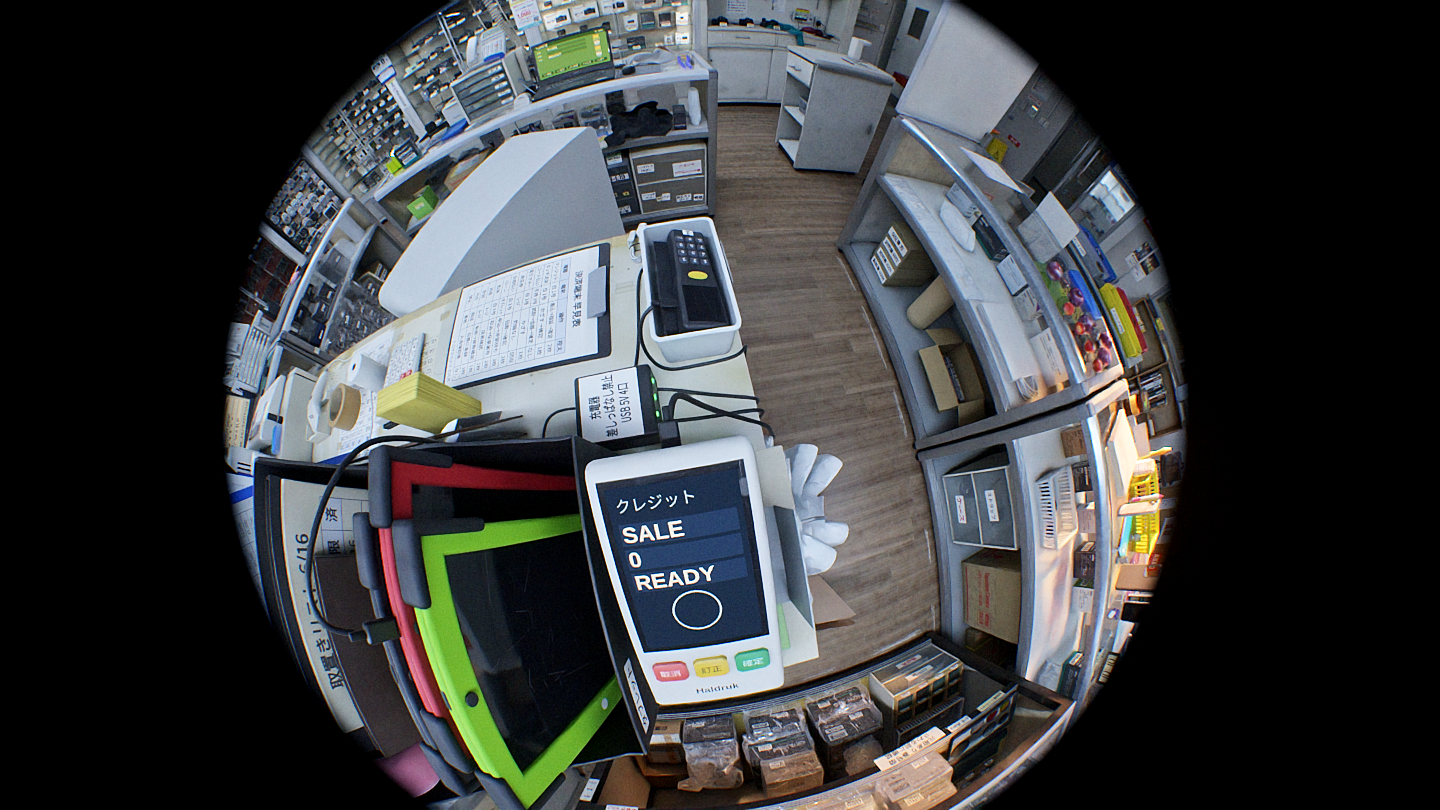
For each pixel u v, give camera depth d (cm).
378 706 6.6
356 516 9.3
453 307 44.3
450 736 6.4
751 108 215.1
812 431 131.1
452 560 11.6
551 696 13.6
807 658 17.7
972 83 42.5
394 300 52.6
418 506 12.1
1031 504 62.7
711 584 13.9
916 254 114.7
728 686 13.9
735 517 14.0
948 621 97.6
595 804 37.8
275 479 6.8
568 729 12.9
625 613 13.9
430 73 84.6
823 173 181.1
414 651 7.9
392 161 66.8
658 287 42.9
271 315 50.5
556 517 21.9
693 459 14.1
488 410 39.0
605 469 14.1
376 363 37.8
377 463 9.9
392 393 25.7
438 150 71.2
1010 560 80.2
